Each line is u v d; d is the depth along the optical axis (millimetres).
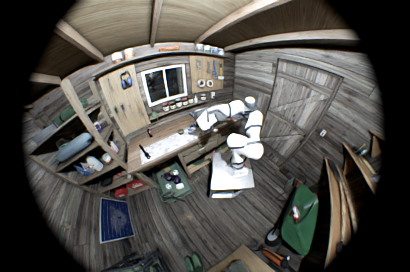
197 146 1013
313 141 551
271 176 1216
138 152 768
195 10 198
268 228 486
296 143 895
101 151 639
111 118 632
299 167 808
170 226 681
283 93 868
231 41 712
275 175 1205
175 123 1186
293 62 462
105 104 508
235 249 366
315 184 462
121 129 777
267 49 632
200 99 1350
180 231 635
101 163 518
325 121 341
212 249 410
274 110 1134
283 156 1197
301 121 735
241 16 198
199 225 734
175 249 384
